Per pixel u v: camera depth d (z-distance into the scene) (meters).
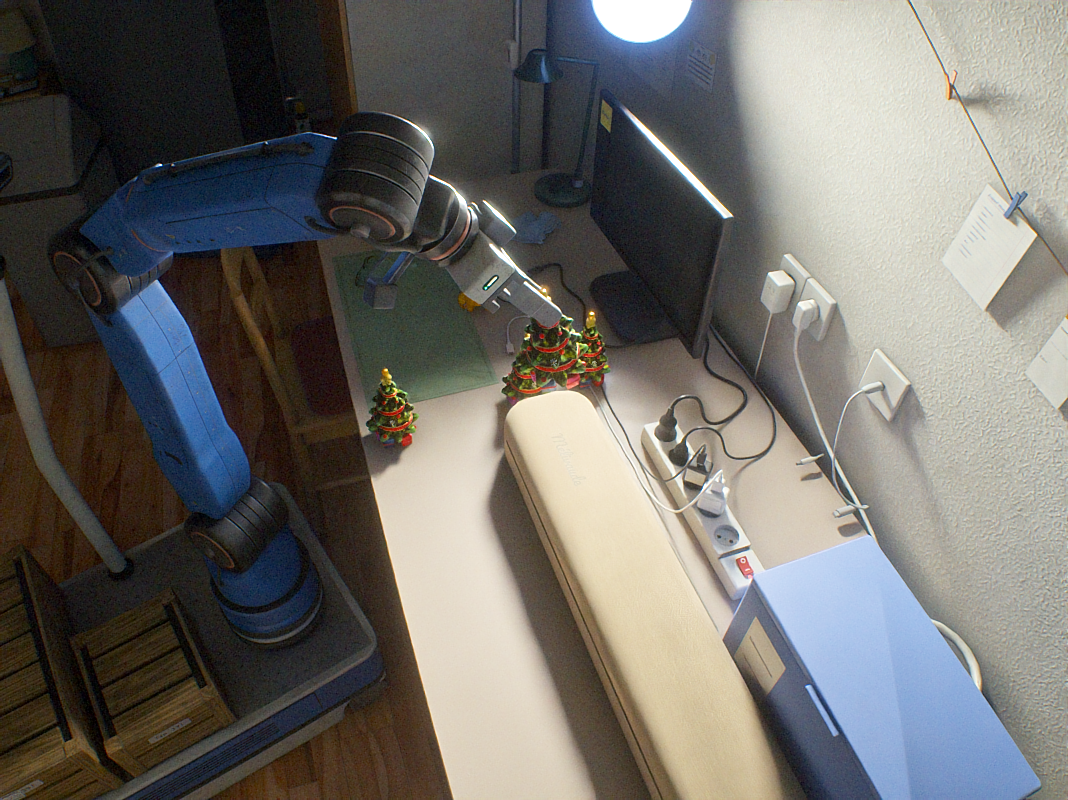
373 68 1.948
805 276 1.192
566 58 1.583
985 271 0.842
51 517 1.997
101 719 1.228
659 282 1.356
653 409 1.319
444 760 0.891
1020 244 0.781
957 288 0.900
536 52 1.582
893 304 1.022
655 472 1.219
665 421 1.196
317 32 3.434
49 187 2.076
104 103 2.406
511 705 0.943
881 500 1.136
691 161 1.481
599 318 1.493
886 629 0.783
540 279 1.581
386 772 1.554
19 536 1.946
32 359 2.459
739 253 1.389
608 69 1.749
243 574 1.303
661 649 0.893
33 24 2.957
